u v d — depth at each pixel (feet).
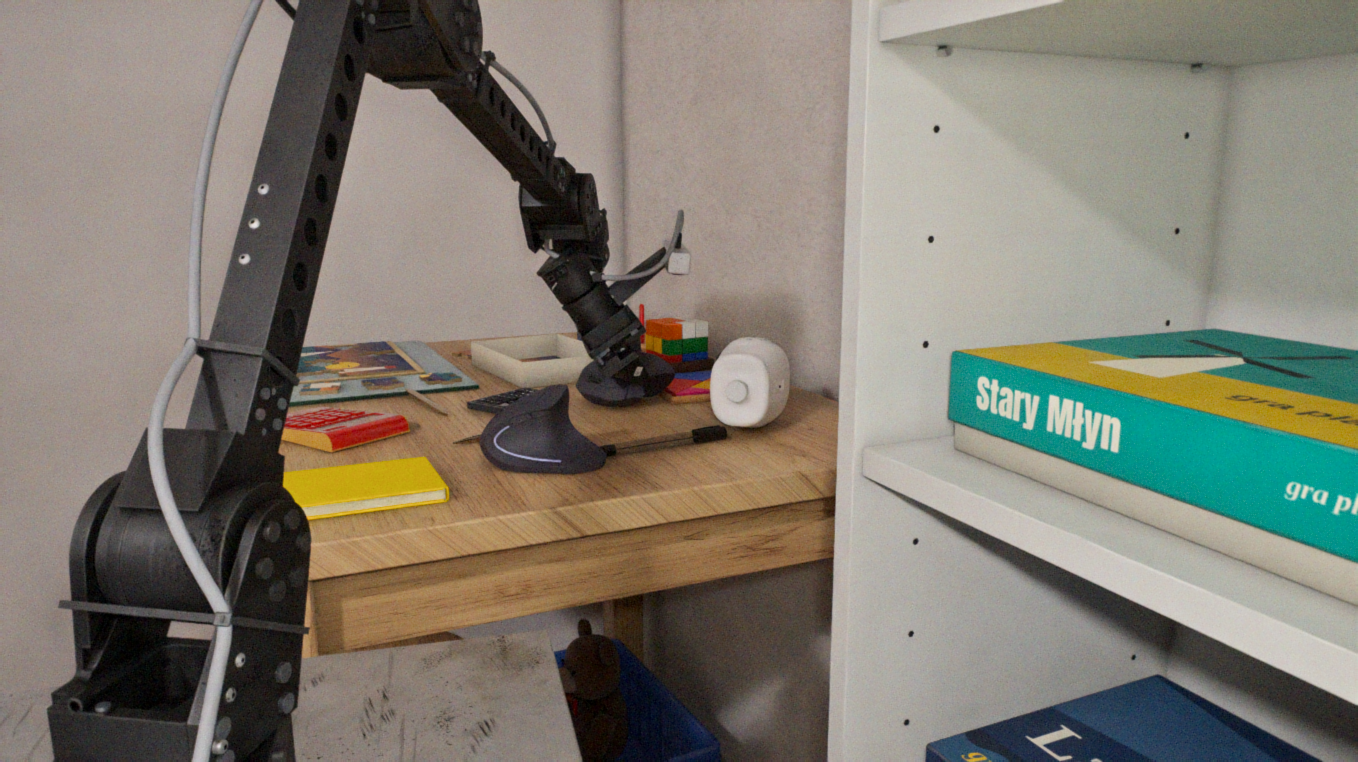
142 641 1.533
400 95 5.283
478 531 2.485
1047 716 2.067
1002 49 1.834
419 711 1.950
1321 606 1.177
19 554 4.925
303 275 1.720
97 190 4.774
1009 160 1.917
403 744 1.835
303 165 1.683
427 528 2.429
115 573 1.412
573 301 3.685
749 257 4.511
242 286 1.611
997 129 1.890
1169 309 2.190
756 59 4.292
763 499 2.839
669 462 2.980
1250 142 2.114
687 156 5.033
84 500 5.003
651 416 3.569
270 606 1.462
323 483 2.631
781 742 4.640
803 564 4.300
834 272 3.871
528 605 2.727
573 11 5.594
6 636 4.969
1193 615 1.242
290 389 1.641
